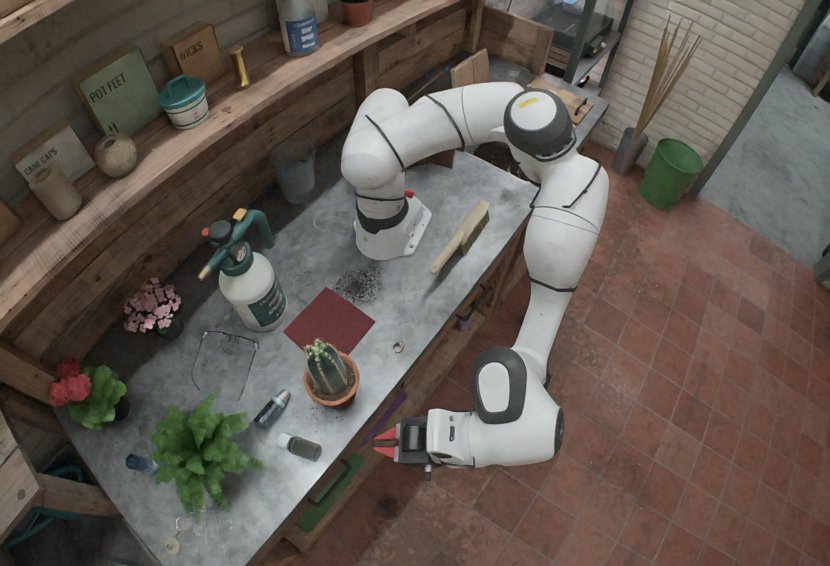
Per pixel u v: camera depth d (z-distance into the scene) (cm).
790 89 374.3
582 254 57.9
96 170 62.0
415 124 70.6
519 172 130.0
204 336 92.0
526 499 154.2
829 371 181.6
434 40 144.3
